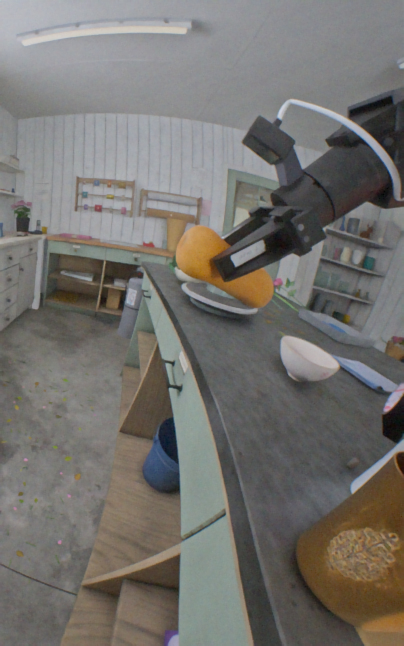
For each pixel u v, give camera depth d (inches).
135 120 81.20
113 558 15.62
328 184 2.36
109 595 10.98
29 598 13.42
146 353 44.60
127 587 7.85
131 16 26.54
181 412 14.07
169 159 79.78
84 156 99.41
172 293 26.70
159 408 32.67
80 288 120.08
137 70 48.15
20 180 119.56
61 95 77.10
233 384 9.29
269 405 6.83
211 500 5.77
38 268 103.04
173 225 75.08
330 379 6.21
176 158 77.88
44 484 31.90
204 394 9.96
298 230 2.96
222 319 18.36
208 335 15.38
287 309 20.53
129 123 83.16
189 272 7.40
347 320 35.53
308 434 4.11
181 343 16.35
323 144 29.17
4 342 80.02
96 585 11.53
